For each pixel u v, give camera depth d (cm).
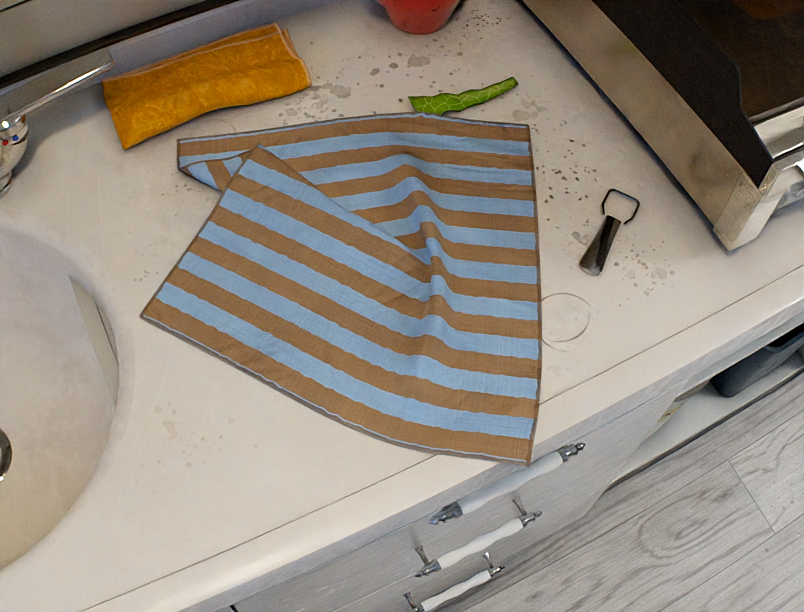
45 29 87.6
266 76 92.9
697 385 139.2
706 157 82.3
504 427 76.0
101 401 92.8
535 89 97.5
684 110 82.5
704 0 82.6
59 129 91.7
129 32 93.1
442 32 101.6
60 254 85.1
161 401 76.1
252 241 84.9
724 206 82.7
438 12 96.7
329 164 90.2
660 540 162.5
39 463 89.5
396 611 142.4
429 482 73.3
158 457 73.4
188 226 85.7
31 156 89.6
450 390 77.9
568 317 82.4
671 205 90.0
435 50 99.9
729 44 79.3
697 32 75.3
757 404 178.3
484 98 95.4
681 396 138.1
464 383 78.3
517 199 89.0
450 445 75.0
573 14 93.1
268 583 71.0
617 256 86.3
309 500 72.3
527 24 103.2
